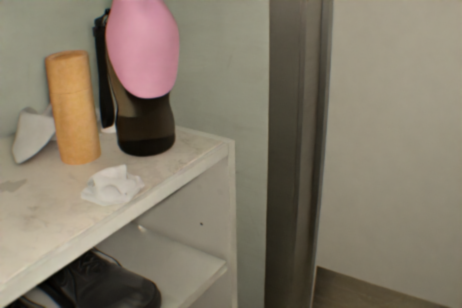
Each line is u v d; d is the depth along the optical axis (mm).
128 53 469
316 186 813
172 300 590
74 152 520
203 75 789
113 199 446
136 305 523
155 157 545
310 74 698
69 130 508
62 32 673
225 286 693
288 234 806
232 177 612
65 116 501
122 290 535
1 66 594
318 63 717
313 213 839
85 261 565
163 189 489
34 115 553
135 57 471
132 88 492
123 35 462
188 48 785
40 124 548
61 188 477
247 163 808
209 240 672
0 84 600
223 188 617
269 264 859
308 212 831
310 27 661
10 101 621
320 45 709
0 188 477
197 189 645
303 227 826
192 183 646
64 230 405
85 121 513
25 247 379
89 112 515
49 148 574
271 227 822
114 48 473
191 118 841
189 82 812
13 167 525
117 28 464
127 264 659
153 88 500
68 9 671
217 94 787
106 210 438
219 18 727
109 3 741
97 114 623
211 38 751
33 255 369
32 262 361
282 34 669
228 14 715
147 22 455
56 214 430
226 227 642
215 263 662
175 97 843
